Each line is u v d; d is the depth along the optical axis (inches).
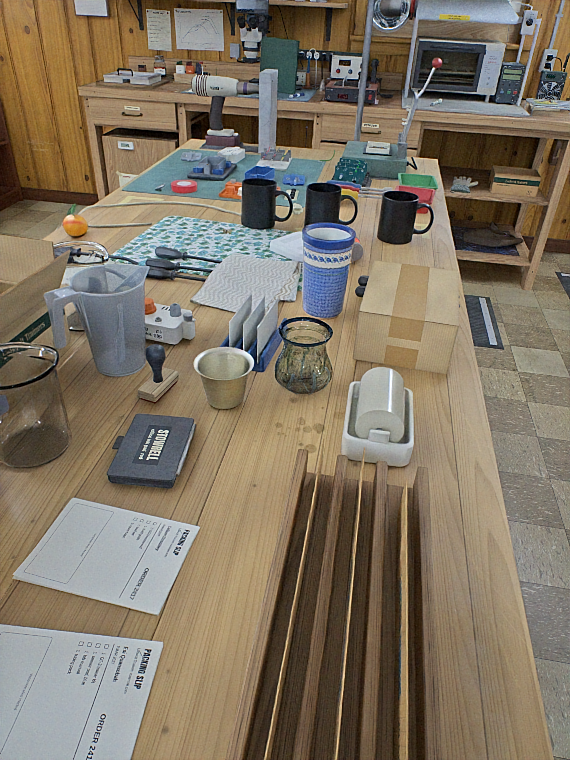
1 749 16.21
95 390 30.73
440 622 20.16
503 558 22.57
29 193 163.49
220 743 16.65
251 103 113.68
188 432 27.24
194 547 22.42
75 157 155.62
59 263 30.42
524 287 126.65
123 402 29.96
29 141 155.41
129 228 51.10
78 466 25.89
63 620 19.65
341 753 16.35
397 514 23.96
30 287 28.60
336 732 15.28
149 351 29.12
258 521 23.65
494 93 116.72
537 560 65.74
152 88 119.39
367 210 58.01
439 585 21.42
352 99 112.80
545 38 122.18
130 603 20.20
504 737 17.09
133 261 44.27
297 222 54.18
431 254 48.83
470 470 26.71
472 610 20.60
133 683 17.92
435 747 15.36
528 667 18.92
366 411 25.89
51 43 140.16
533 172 122.29
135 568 21.42
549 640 57.55
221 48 134.06
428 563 20.34
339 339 36.28
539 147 130.49
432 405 30.83
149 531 22.89
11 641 18.86
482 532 23.63
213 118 75.93
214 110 75.32
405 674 16.05
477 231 135.28
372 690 16.55
